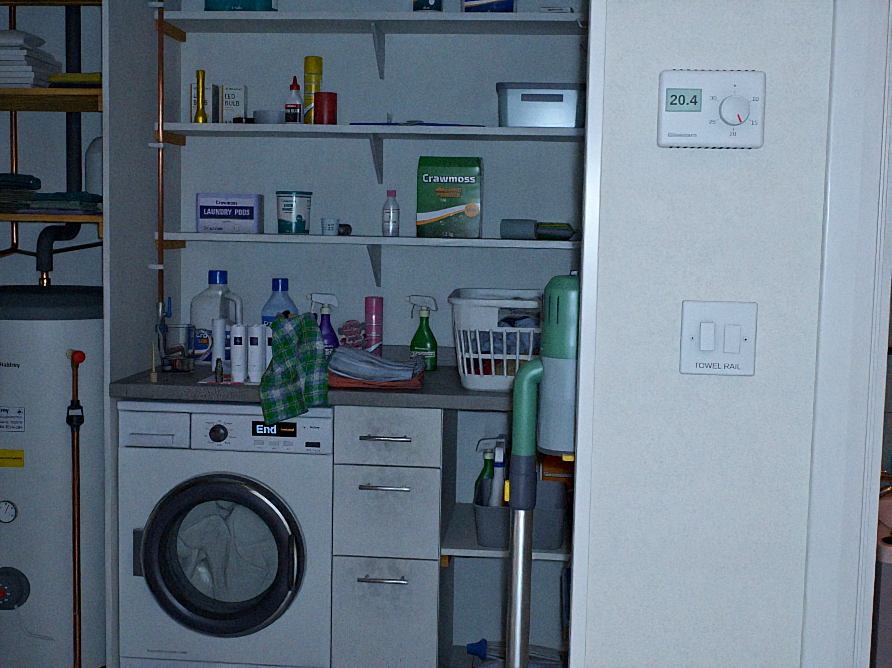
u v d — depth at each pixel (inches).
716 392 54.97
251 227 139.90
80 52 145.67
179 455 128.41
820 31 53.09
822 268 53.55
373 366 124.34
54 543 132.50
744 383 54.82
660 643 56.28
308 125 136.50
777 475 55.06
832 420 53.98
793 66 53.33
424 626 126.82
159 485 128.92
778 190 53.89
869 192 53.02
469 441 148.52
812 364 54.45
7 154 150.61
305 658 129.19
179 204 148.48
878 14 52.29
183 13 136.65
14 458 130.79
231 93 142.34
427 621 126.74
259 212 140.74
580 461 55.76
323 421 126.36
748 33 53.38
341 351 125.59
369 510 126.22
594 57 54.02
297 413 123.98
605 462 55.74
